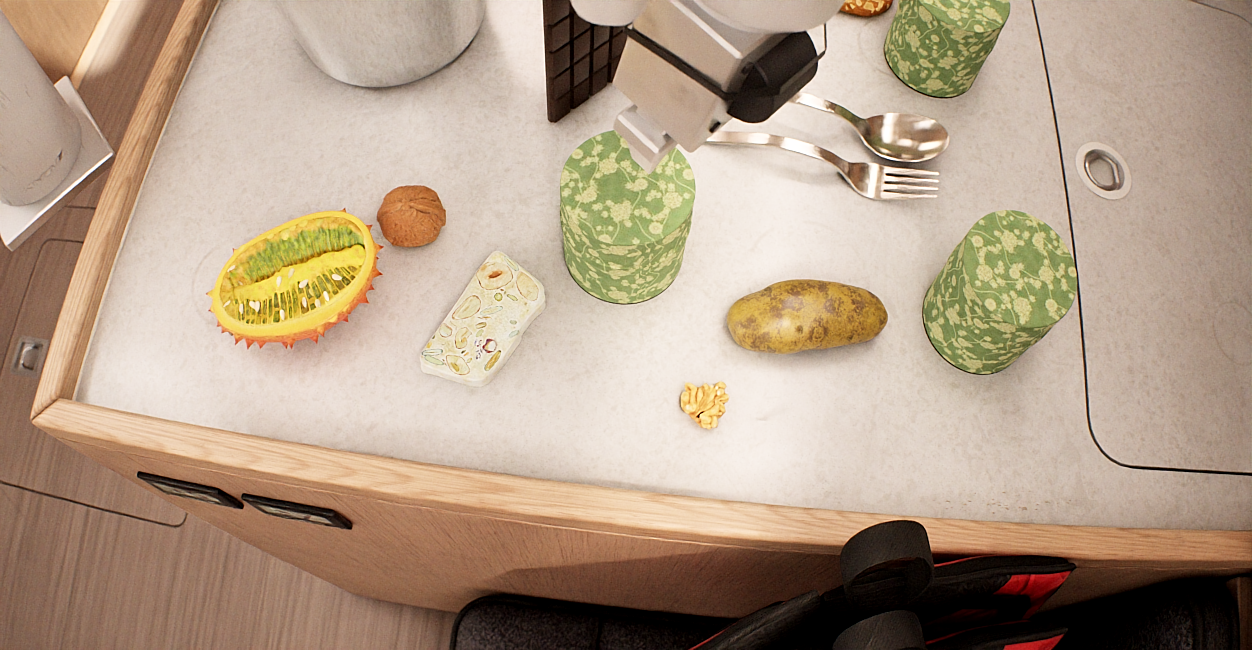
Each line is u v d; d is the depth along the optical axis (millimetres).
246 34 675
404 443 549
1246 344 587
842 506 539
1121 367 578
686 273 598
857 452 553
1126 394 570
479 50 668
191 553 1382
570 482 526
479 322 565
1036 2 710
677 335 581
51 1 1615
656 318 585
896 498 542
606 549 601
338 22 557
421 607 1366
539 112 646
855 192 626
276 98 649
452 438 551
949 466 550
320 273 549
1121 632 606
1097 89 675
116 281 587
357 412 556
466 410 559
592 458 549
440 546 693
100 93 1748
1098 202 631
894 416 562
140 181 615
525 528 563
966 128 652
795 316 551
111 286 586
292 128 638
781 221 615
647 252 525
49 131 570
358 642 1340
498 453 548
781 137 620
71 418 526
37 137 559
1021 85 672
